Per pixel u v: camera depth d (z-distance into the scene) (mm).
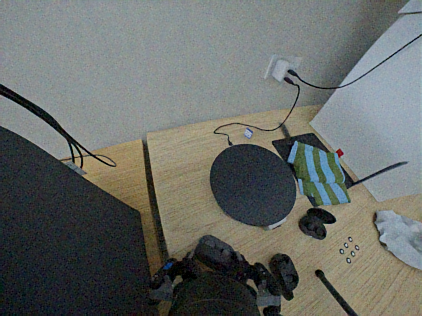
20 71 176
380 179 312
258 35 273
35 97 205
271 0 220
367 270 229
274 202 261
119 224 165
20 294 55
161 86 296
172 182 301
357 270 228
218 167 293
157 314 168
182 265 164
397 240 265
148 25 197
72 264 79
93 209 123
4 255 53
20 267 56
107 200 155
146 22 192
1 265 52
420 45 218
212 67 303
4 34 151
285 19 257
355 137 352
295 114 511
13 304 54
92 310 82
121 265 136
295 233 264
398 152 269
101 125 311
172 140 369
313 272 223
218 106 410
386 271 231
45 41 163
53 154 309
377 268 232
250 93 412
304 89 484
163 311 187
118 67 230
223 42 264
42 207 71
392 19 346
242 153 322
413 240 262
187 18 208
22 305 55
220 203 250
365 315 192
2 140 61
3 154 60
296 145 389
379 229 273
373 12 306
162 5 181
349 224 283
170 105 346
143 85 278
